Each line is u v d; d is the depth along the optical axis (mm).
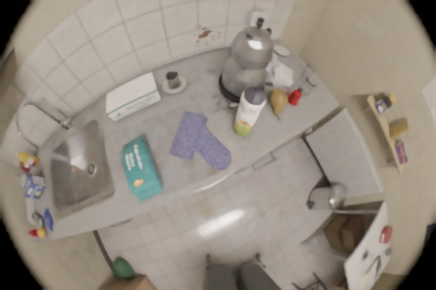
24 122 218
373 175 657
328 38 703
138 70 564
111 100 459
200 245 1079
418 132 246
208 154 472
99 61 393
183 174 447
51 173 372
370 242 442
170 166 453
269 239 1122
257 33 327
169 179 437
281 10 551
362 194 785
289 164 1420
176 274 925
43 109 270
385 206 543
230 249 1077
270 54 376
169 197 419
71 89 385
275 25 656
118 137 479
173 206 1203
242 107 363
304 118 563
